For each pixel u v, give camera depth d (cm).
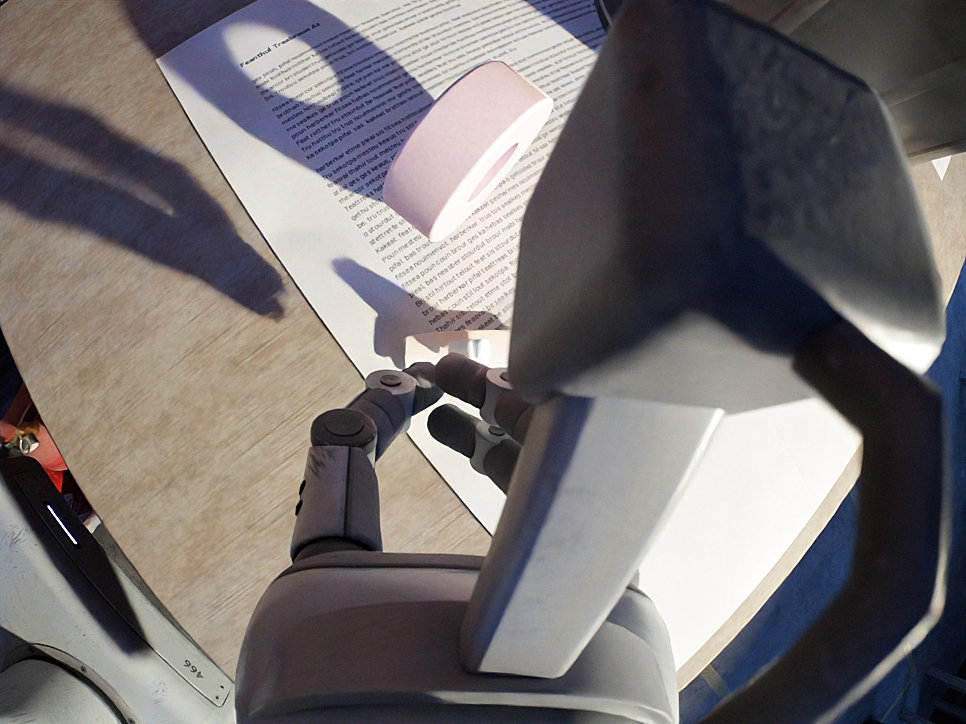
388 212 19.1
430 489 18.6
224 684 28.4
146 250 16.7
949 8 7.5
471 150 13.2
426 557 7.0
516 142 15.6
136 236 16.7
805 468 22.9
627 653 5.1
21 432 39.7
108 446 15.7
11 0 14.8
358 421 11.6
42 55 15.5
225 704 26.6
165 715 22.6
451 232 18.8
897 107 12.5
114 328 16.2
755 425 22.2
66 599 22.0
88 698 19.8
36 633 20.7
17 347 14.8
